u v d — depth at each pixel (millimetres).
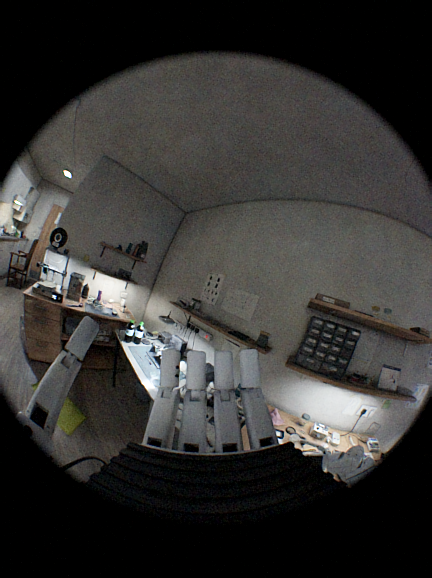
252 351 91
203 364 85
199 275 1406
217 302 1187
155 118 390
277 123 342
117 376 1112
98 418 461
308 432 362
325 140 291
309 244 843
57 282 823
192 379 78
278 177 824
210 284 1286
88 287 1077
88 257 1104
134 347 878
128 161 906
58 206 1332
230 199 1378
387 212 367
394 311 346
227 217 1417
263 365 820
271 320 886
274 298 915
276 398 681
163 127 501
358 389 282
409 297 256
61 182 966
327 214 778
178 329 1366
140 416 756
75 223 847
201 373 81
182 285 1523
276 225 1043
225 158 808
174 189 1434
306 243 859
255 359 88
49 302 537
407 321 243
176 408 63
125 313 1356
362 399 312
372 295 491
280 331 828
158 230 1753
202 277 1373
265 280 990
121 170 1001
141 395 960
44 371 371
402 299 306
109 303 1363
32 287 401
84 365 850
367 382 310
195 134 588
